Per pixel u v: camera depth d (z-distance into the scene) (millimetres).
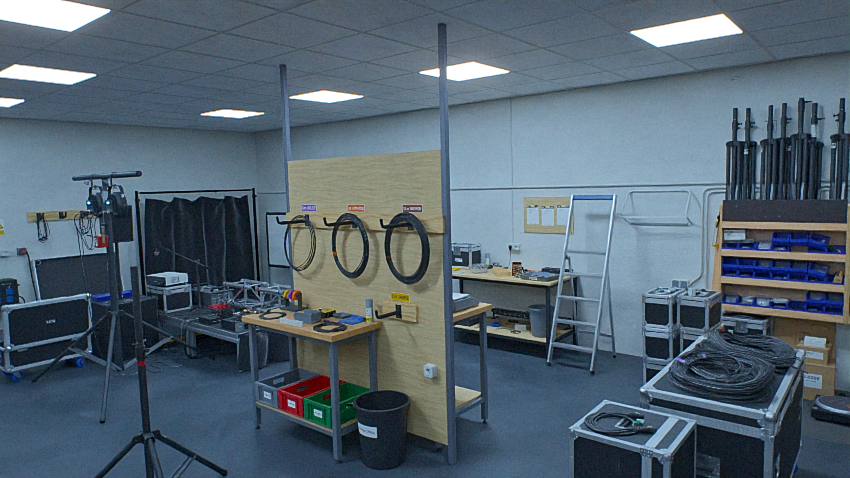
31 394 5112
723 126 5065
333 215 4093
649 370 4739
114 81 4858
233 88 5346
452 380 3574
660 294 4671
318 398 3913
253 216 9314
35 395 5084
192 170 8747
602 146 5782
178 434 4186
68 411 4688
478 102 6680
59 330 5615
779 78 4765
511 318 6662
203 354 5913
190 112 6899
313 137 8614
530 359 5729
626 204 5680
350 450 3858
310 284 4367
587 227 5963
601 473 2432
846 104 4497
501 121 6506
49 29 3278
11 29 3258
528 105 6270
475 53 4176
